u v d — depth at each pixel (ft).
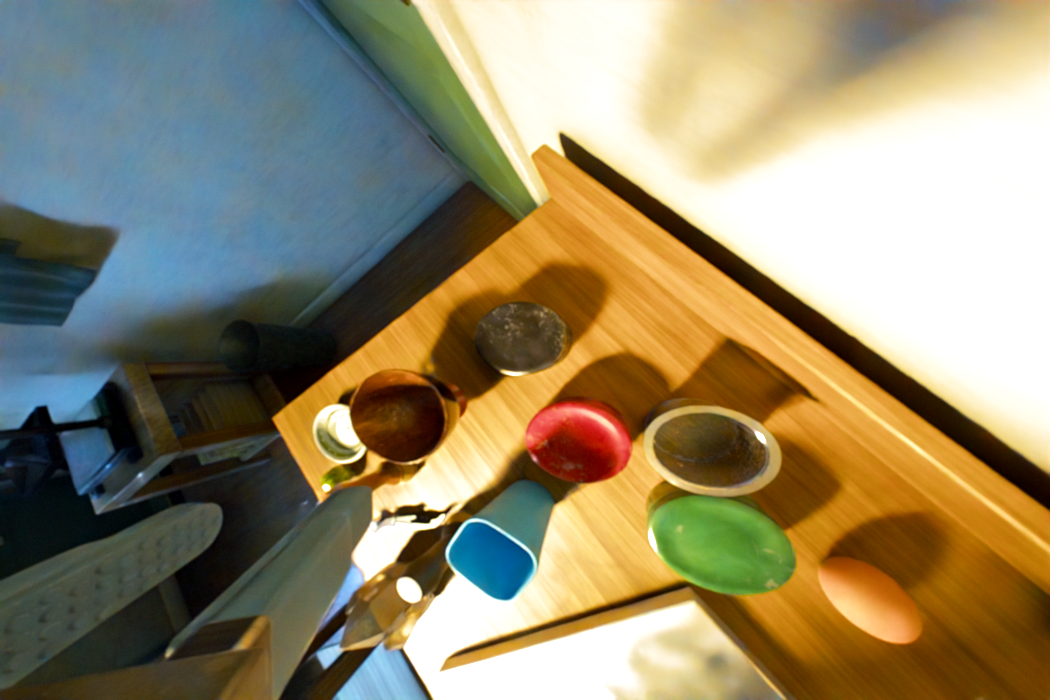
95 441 3.567
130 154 2.402
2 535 5.041
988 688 0.624
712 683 0.752
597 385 0.927
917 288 0.389
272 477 5.810
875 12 0.226
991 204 0.266
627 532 0.888
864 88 0.266
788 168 0.386
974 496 0.490
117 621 6.168
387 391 1.043
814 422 0.734
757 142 0.389
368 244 4.515
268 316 4.854
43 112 2.018
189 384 4.651
